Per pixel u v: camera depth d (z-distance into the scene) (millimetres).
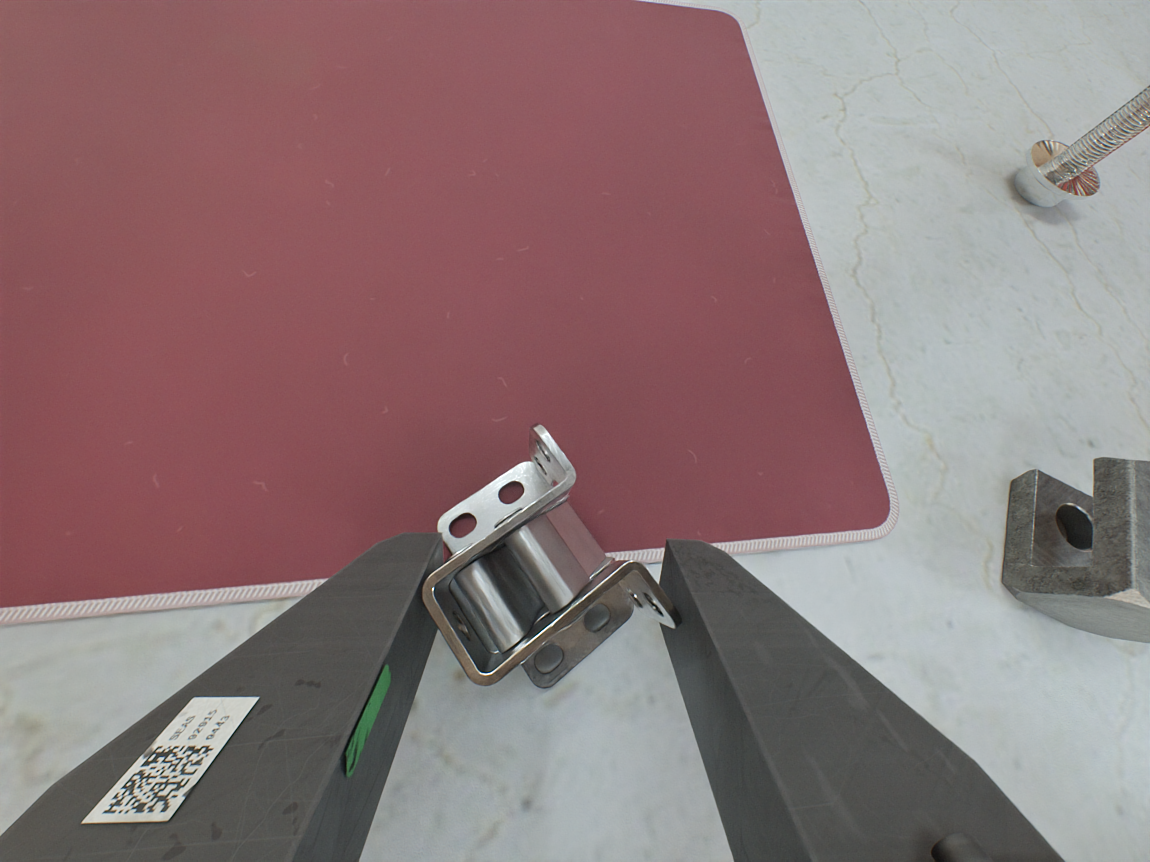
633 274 174
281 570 122
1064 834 130
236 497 126
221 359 139
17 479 120
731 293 178
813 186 211
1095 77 286
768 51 243
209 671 67
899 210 214
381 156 176
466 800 112
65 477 122
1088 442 182
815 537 148
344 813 58
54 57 169
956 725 136
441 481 136
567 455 145
